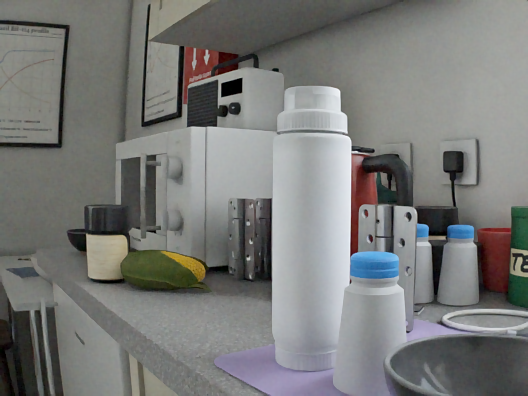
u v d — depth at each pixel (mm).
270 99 1127
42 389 1357
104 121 2419
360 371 376
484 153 895
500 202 868
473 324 583
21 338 2162
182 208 934
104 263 804
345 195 443
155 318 608
